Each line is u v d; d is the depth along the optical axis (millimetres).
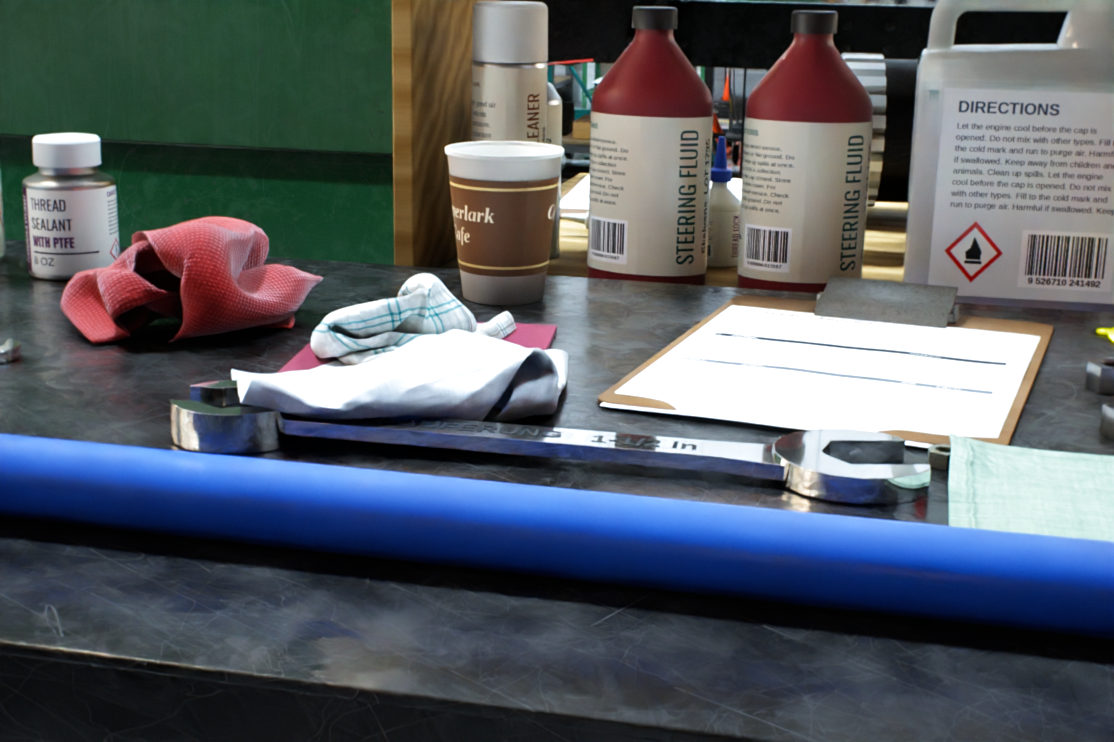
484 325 1028
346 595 634
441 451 815
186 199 1598
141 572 653
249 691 571
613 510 635
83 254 1196
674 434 851
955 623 619
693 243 1324
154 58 1524
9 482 689
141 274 1045
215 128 1530
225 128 1528
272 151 1563
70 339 1026
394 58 1308
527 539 638
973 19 4479
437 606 625
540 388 860
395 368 835
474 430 806
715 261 1448
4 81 1568
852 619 621
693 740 531
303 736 571
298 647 587
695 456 779
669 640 599
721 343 1035
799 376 956
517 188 1115
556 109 1439
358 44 1473
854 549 610
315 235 1575
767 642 599
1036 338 1065
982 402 911
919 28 4519
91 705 589
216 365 971
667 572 628
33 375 941
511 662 578
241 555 673
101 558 667
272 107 1510
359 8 1463
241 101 1516
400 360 847
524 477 778
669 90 1290
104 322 1035
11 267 1244
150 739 587
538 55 1326
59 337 1031
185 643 588
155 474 677
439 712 555
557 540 635
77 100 1556
